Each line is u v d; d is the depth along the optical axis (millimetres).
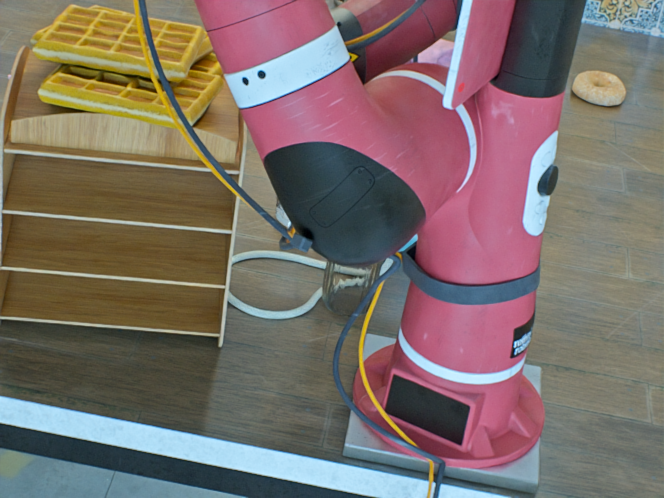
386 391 1546
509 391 1541
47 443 1581
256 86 1247
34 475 2795
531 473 1532
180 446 1545
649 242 1997
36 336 1637
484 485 1532
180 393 1589
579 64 2455
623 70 2460
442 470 1497
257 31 1228
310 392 1621
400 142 1293
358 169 1263
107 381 1588
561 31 1333
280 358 1665
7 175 1584
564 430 1627
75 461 1589
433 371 1514
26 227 1667
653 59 2515
